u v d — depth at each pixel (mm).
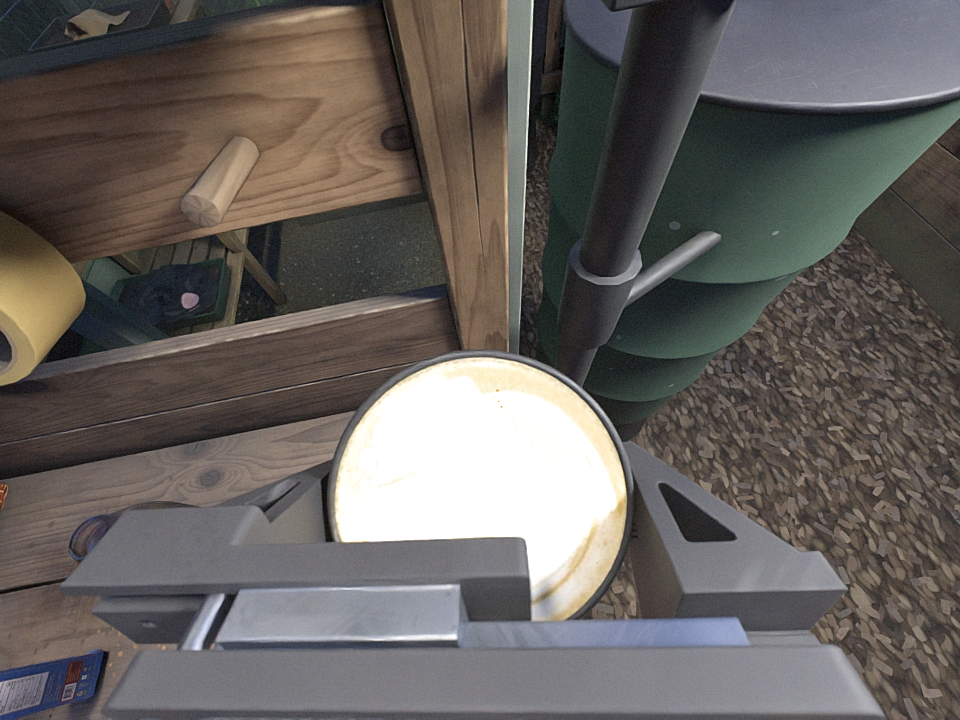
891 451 1155
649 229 435
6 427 379
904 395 1227
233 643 62
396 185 221
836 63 295
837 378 1277
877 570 1020
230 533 75
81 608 389
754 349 1357
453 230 251
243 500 98
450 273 286
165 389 368
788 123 301
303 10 153
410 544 69
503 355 103
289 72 166
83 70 154
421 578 64
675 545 88
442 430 105
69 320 221
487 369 104
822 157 320
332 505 106
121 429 423
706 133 329
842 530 1072
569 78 423
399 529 106
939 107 292
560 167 516
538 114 2164
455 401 105
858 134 301
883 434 1177
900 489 1105
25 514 444
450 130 194
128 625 79
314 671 54
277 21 152
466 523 106
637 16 169
